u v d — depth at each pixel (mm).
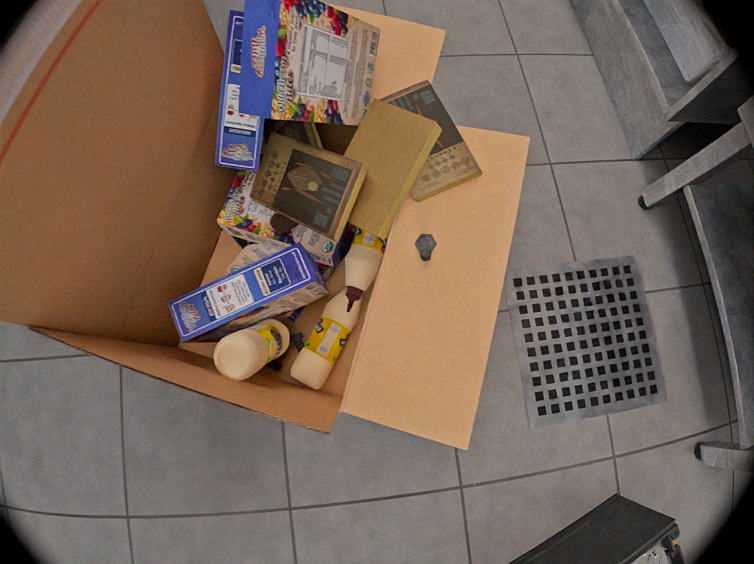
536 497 635
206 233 670
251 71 421
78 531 598
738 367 559
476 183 539
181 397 662
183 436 646
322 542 612
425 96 565
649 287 728
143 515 612
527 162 785
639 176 786
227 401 328
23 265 317
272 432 652
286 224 578
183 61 463
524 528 622
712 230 616
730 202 631
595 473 645
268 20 388
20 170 288
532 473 644
